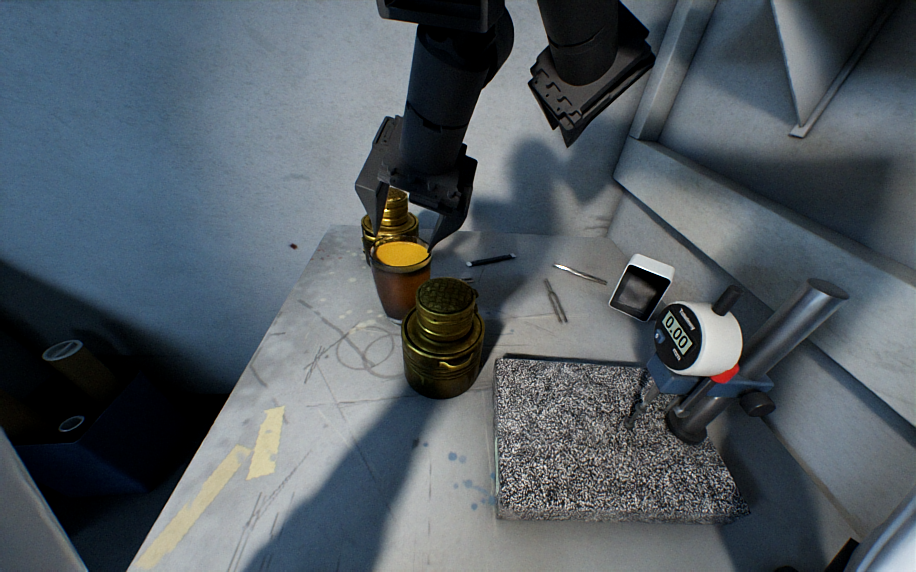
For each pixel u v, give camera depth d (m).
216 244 0.782
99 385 0.847
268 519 0.272
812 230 0.370
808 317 0.224
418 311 0.335
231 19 0.530
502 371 0.374
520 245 0.701
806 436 0.406
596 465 0.300
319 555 0.258
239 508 0.276
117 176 0.661
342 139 0.665
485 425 0.362
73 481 0.875
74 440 0.811
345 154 0.684
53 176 0.648
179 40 0.539
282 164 0.683
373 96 0.622
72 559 0.083
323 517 0.278
